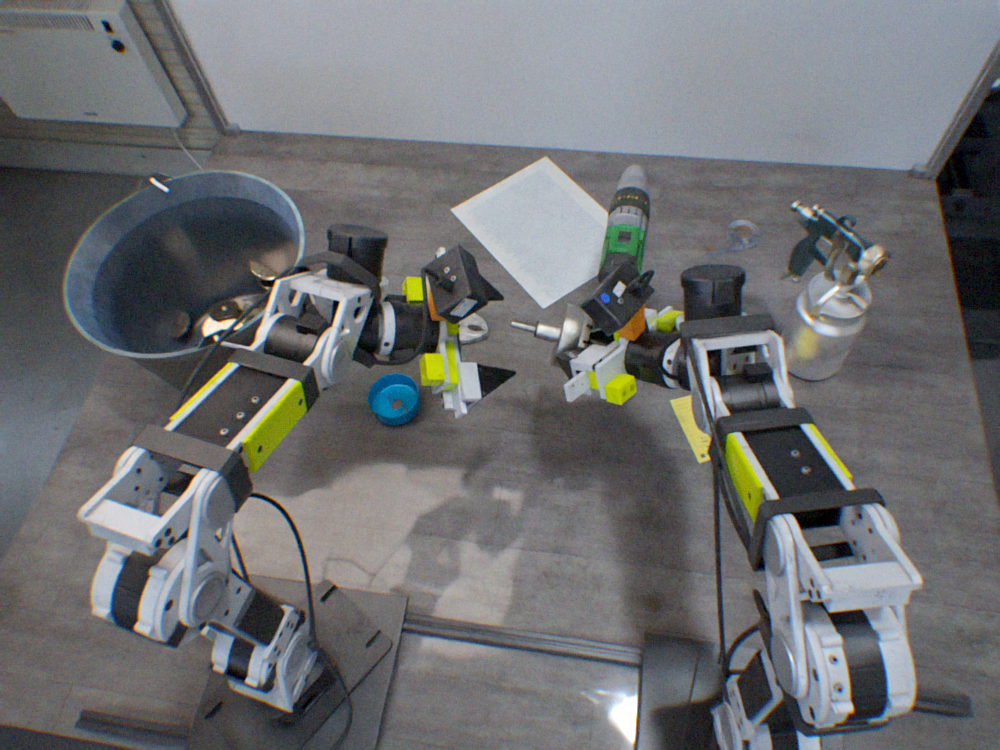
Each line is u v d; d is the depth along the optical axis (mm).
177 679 918
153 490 569
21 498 2071
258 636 672
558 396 1091
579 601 936
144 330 1085
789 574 491
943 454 1006
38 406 2226
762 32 1099
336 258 695
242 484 563
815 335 987
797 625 491
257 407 599
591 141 1331
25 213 2656
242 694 870
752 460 568
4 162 2771
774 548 503
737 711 661
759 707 603
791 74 1152
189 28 1254
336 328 661
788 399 635
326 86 1316
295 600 933
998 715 841
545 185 1313
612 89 1227
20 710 911
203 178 1048
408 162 1366
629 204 977
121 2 2036
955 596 910
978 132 1668
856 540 523
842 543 553
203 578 553
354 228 740
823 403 1057
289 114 1388
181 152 2575
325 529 1007
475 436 1066
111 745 887
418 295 823
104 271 1018
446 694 889
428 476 1038
